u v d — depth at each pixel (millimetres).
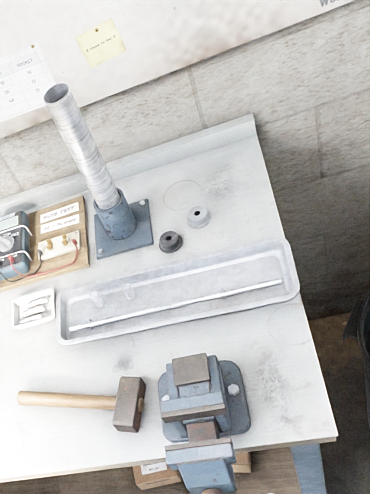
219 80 1221
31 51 1160
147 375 1157
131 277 1253
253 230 1199
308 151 1371
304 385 1012
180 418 960
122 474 1788
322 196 1491
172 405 961
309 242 1641
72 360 1253
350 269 1736
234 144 1323
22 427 1233
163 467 1679
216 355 1110
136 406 1095
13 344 1347
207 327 1146
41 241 1437
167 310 1200
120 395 1117
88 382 1210
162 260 1267
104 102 1276
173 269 1221
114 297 1276
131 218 1303
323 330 1938
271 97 1252
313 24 1114
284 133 1330
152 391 1136
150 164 1389
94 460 1125
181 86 1236
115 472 1801
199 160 1348
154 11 1084
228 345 1109
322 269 1741
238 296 1143
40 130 1345
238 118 1294
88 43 1141
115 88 1225
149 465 1700
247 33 1114
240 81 1222
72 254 1372
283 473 1584
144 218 1330
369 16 1098
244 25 1101
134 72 1192
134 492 1745
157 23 1104
